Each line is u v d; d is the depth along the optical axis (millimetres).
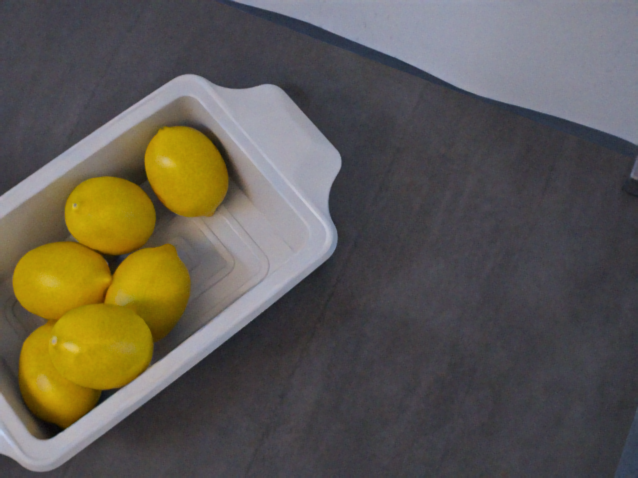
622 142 901
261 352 694
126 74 766
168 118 694
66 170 663
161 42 775
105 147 671
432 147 745
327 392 685
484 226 724
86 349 592
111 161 688
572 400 682
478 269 714
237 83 763
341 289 709
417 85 762
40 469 601
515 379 687
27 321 699
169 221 724
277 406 682
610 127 740
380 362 692
